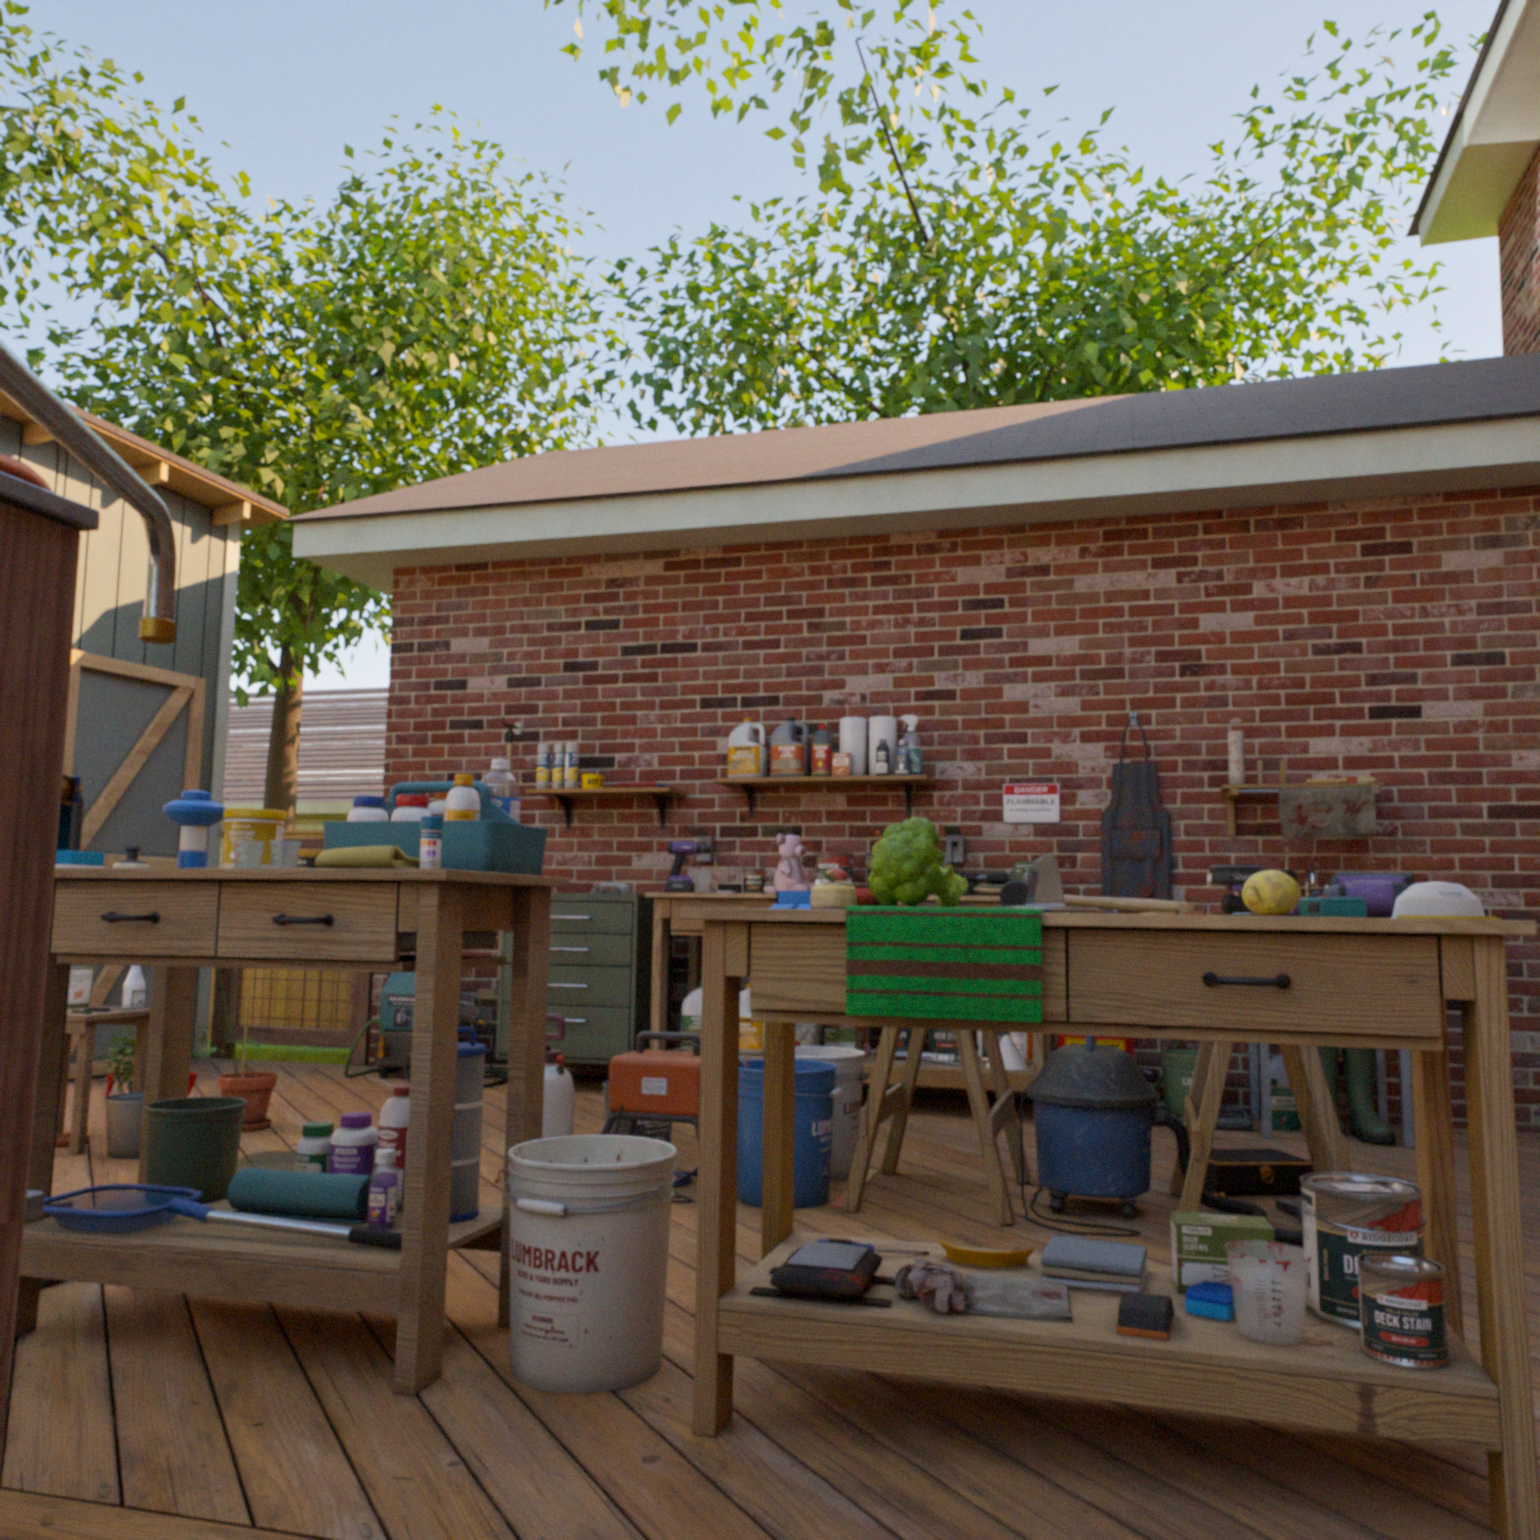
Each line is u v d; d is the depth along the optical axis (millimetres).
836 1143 3816
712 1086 1997
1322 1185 1982
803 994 1972
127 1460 1845
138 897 2350
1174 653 5570
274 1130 4570
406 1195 2130
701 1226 1977
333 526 6476
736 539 6120
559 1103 3669
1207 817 5459
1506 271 8940
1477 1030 1711
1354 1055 4812
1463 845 5171
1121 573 5678
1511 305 8827
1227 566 5554
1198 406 6822
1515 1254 1669
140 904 2347
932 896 5088
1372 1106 4785
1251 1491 1796
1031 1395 2131
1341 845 5297
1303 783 5365
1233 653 5502
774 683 6076
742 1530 1650
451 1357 2267
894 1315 1893
